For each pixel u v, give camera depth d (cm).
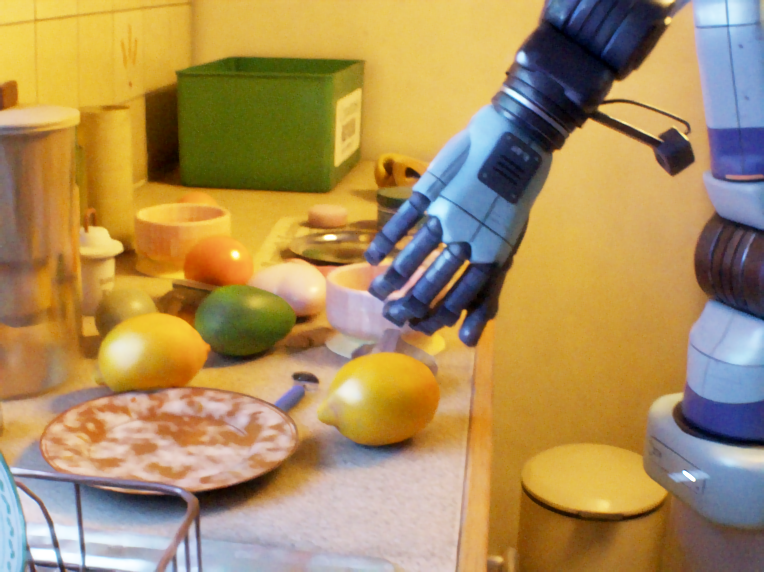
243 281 118.1
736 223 115.3
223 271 116.6
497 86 208.1
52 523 60.8
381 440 84.3
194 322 103.9
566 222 214.0
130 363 90.0
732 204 112.6
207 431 86.3
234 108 179.2
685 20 200.4
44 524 71.1
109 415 86.7
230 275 116.9
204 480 75.9
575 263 216.1
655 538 188.1
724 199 113.3
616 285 216.4
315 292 114.7
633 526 182.7
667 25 71.7
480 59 207.0
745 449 114.5
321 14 207.9
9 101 91.5
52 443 80.4
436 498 77.9
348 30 208.2
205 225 130.2
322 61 208.5
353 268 112.4
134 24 176.7
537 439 227.5
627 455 196.6
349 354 106.0
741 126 107.3
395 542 71.6
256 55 211.5
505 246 72.2
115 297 104.2
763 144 107.0
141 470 79.0
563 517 183.6
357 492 78.5
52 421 84.1
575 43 72.2
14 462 80.9
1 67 128.4
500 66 207.0
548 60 71.4
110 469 78.9
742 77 104.9
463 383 100.0
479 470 82.4
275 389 97.5
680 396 129.4
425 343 108.2
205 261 116.7
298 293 114.2
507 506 232.7
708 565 121.4
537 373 223.5
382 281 73.7
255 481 79.7
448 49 207.2
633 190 210.7
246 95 178.3
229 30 210.7
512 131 72.5
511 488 231.4
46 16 140.5
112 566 67.2
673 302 216.1
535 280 218.0
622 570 184.9
